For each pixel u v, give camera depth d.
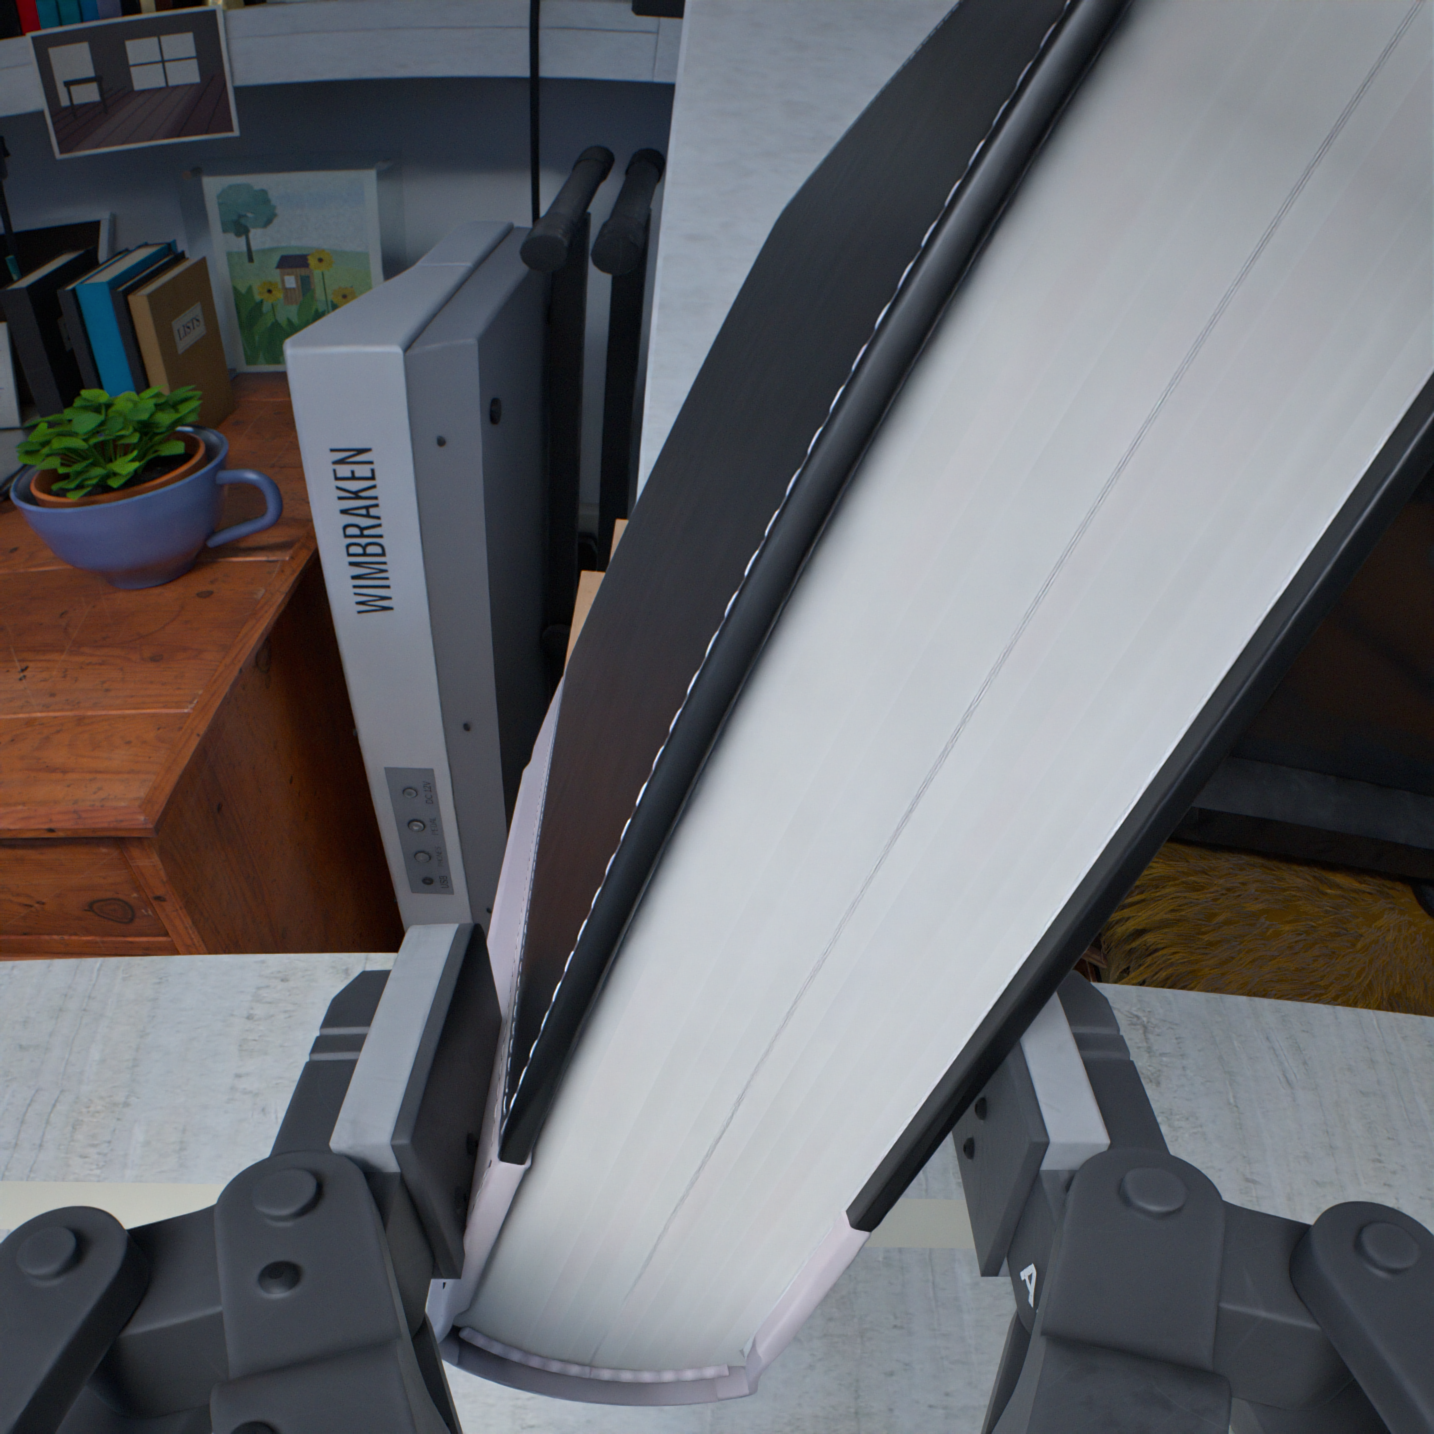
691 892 0.080
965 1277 0.455
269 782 0.734
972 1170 0.107
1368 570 0.676
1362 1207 0.082
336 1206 0.079
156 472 0.540
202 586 0.609
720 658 0.064
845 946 0.086
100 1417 0.087
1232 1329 0.083
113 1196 0.421
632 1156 0.101
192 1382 0.084
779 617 0.065
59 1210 0.078
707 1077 0.095
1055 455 0.057
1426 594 0.690
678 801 0.072
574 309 0.615
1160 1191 0.080
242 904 0.731
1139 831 0.077
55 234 0.640
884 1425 0.425
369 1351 0.066
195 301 0.594
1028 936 0.087
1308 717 0.841
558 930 0.094
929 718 0.071
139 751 0.538
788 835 0.078
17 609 0.587
